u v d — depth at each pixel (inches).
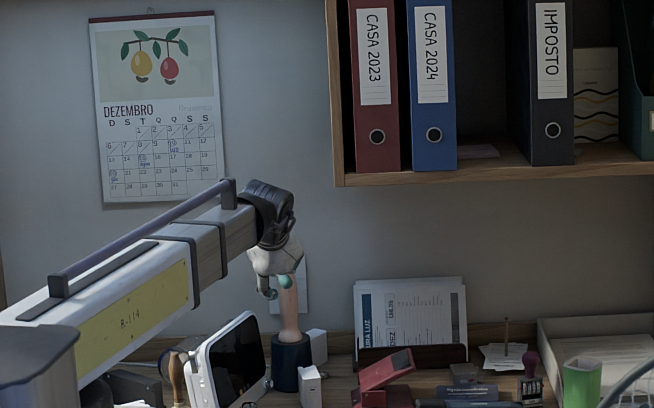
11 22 94.07
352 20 80.98
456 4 91.47
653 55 87.57
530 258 96.60
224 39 93.52
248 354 90.13
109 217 97.71
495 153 85.95
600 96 88.07
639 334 96.04
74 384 47.20
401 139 93.48
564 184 94.88
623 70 86.47
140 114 95.04
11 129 96.30
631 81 84.22
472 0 91.31
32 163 96.92
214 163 95.72
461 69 92.74
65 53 94.48
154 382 88.54
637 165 82.31
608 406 43.76
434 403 82.24
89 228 98.05
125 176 96.39
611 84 87.84
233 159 95.92
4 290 99.36
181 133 95.25
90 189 97.20
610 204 95.07
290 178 96.05
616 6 87.16
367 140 83.04
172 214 66.14
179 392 84.54
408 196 95.88
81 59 94.54
